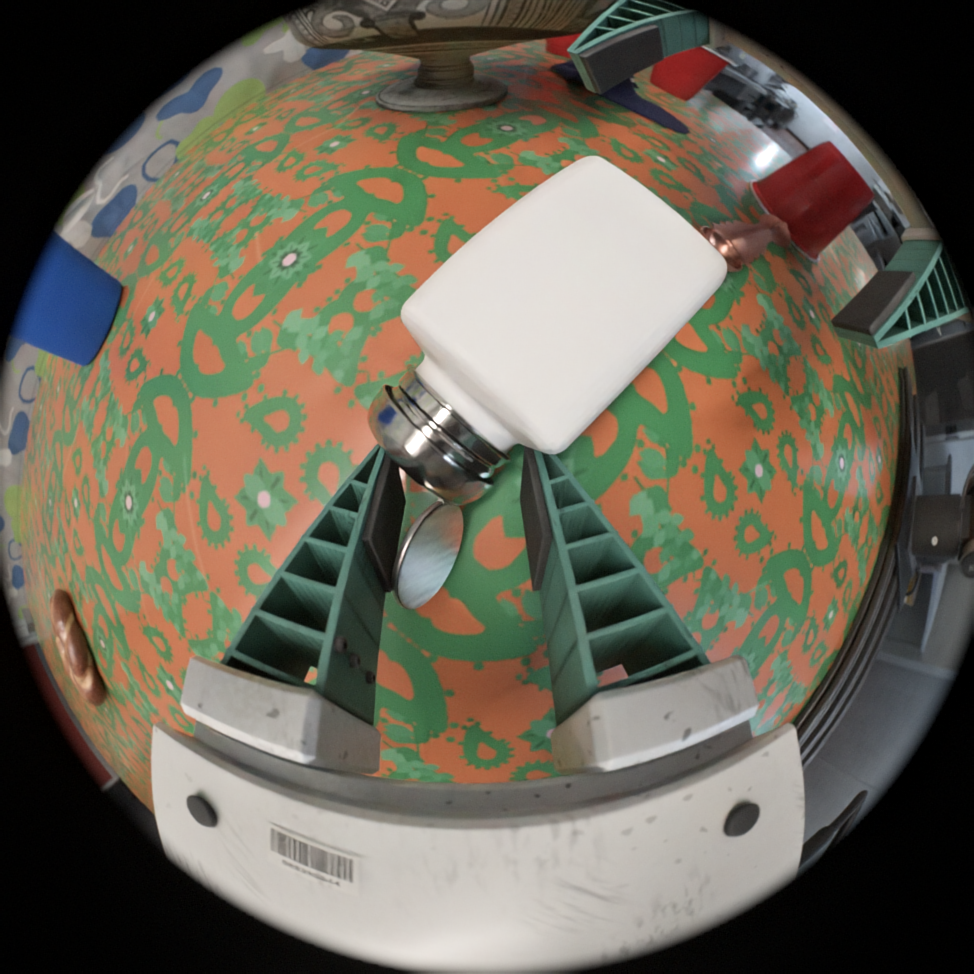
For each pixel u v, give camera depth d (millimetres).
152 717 90
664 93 155
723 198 142
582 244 64
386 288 118
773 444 132
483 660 116
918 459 146
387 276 118
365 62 125
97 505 96
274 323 113
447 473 80
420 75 101
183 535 105
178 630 101
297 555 60
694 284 64
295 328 114
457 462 82
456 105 121
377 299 118
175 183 103
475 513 118
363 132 120
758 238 126
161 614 100
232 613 106
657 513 124
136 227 98
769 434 132
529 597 118
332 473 114
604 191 62
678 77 117
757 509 129
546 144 129
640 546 123
